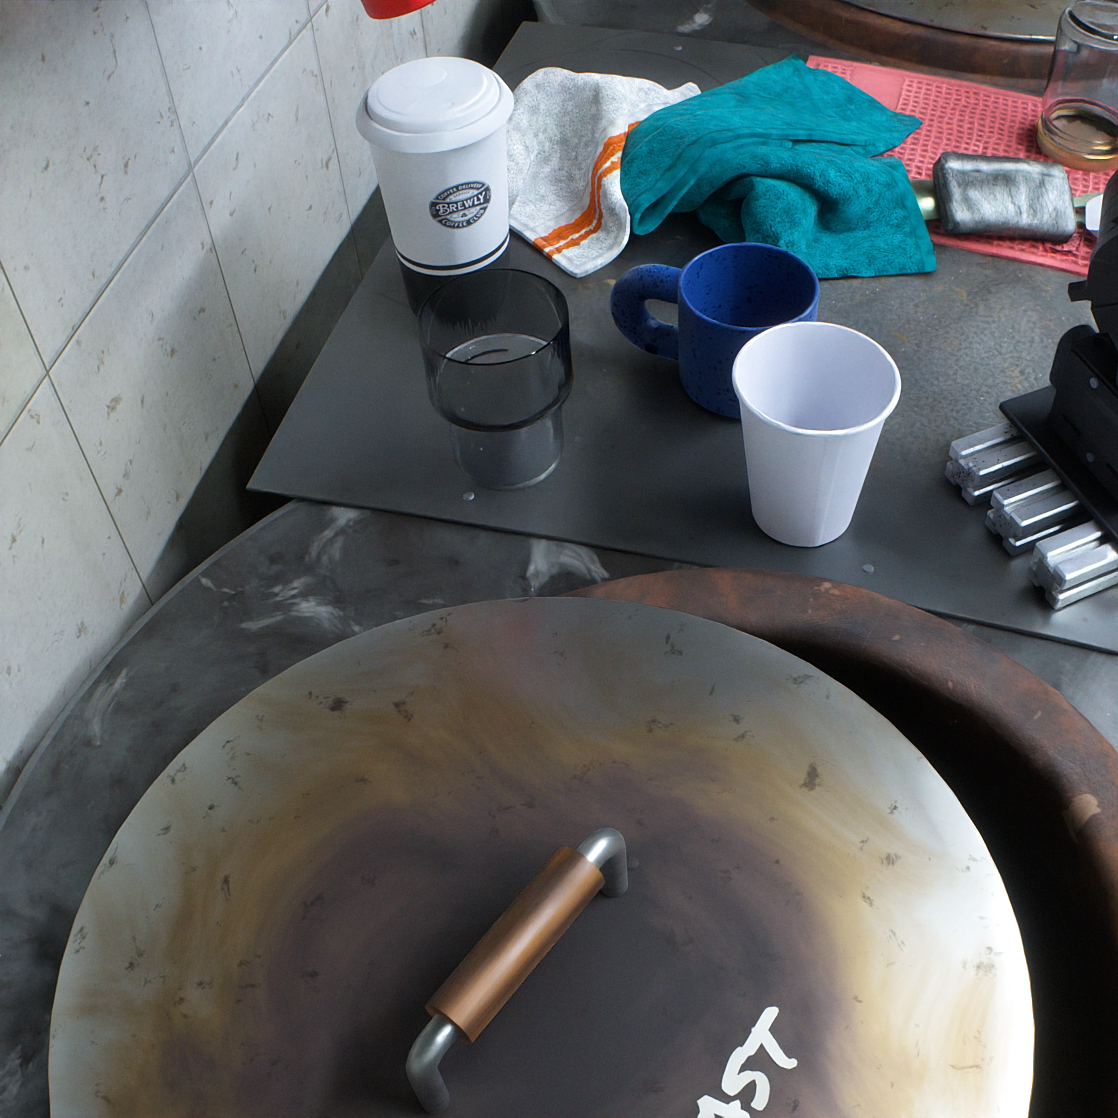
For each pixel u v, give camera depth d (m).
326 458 0.869
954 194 0.933
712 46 1.085
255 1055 0.642
